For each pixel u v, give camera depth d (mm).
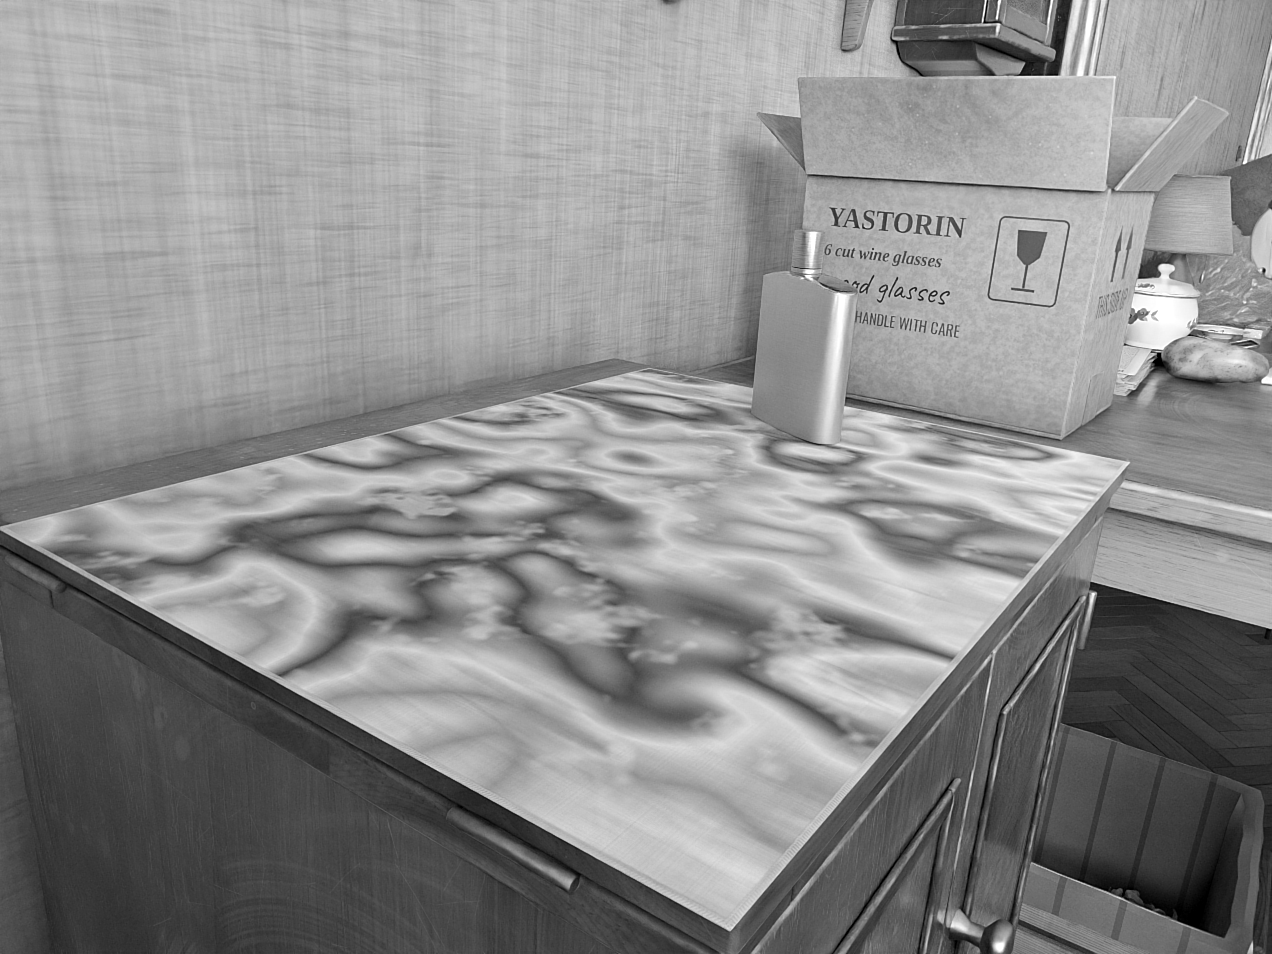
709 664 366
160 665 406
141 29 533
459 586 420
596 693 342
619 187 907
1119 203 800
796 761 309
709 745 315
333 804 358
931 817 430
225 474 543
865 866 365
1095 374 875
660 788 292
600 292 918
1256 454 817
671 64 931
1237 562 745
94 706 465
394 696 334
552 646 373
